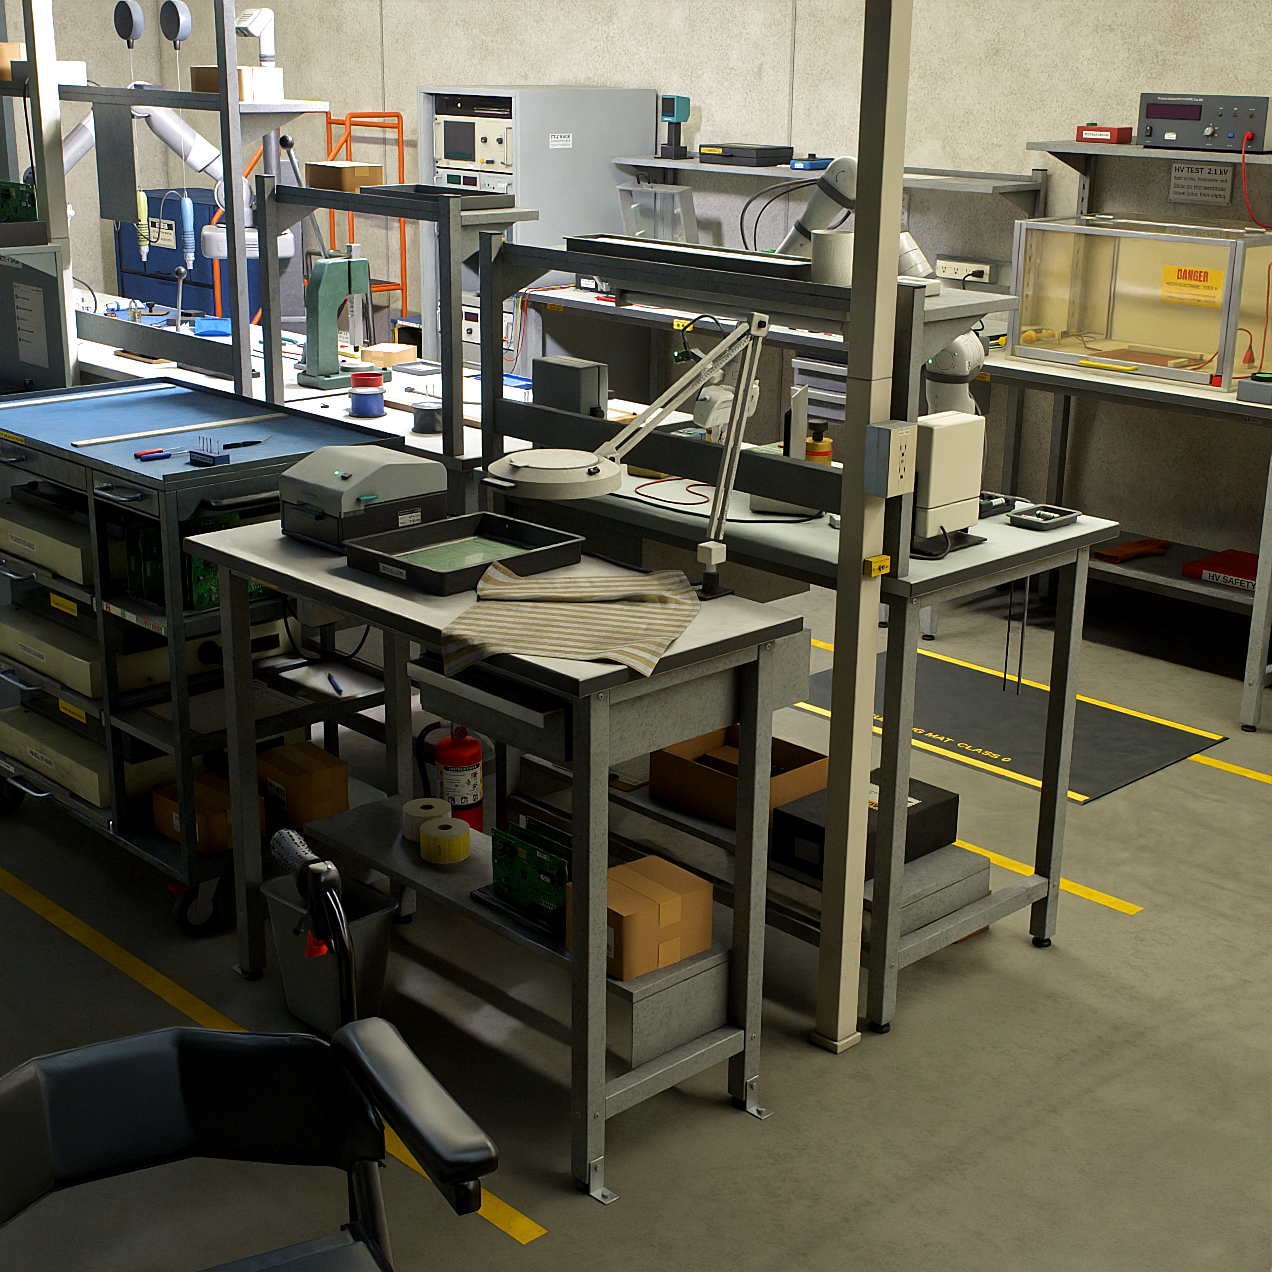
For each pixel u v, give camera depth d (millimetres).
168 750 3793
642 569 3290
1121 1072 3457
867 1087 3394
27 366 4716
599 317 6720
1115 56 5870
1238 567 5543
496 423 3991
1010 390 6288
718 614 3059
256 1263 1967
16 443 4012
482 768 4455
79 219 9670
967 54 6255
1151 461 6061
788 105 6841
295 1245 1995
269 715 3949
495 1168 1784
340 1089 2020
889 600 3346
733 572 4019
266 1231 2962
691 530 3623
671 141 7007
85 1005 3639
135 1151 2051
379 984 3518
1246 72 5576
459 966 3811
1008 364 5488
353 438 4005
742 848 3176
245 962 3732
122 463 3739
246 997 3677
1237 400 4979
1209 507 5945
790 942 3934
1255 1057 3516
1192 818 4599
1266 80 5537
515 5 7775
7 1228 2961
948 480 3427
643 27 7283
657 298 3781
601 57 7478
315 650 4907
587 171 7109
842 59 6629
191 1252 2909
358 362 5078
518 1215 3010
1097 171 5994
